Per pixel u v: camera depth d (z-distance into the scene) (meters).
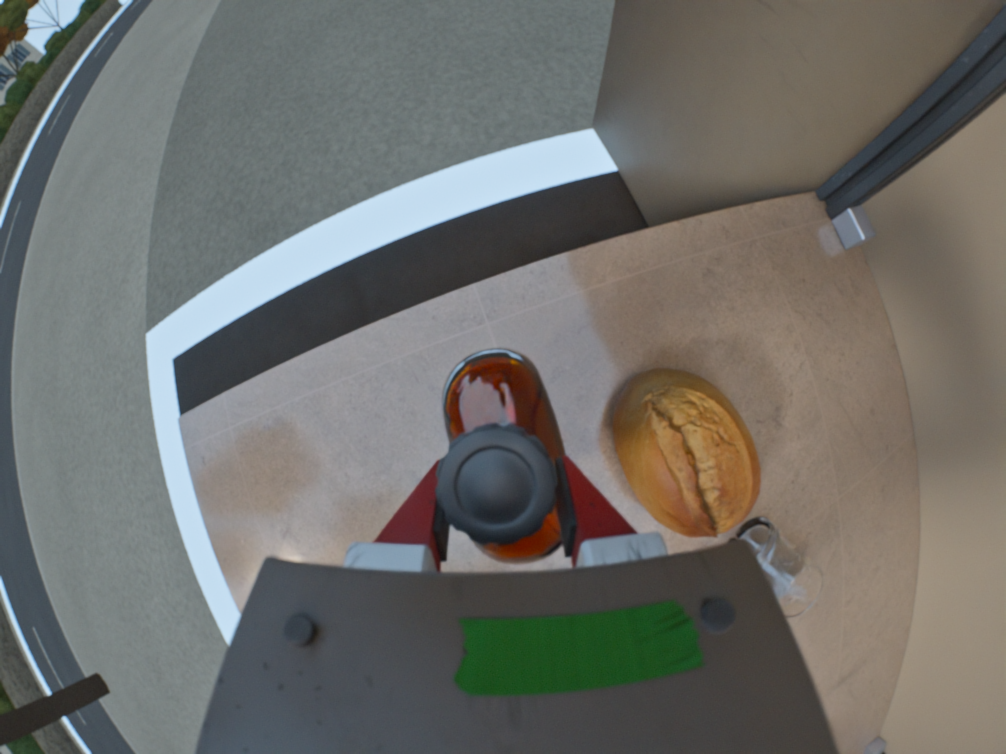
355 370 0.318
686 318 0.302
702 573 0.057
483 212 1.137
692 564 0.059
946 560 0.186
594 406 0.301
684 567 0.058
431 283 1.124
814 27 0.219
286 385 0.322
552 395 0.304
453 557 0.296
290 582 0.056
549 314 0.311
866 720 0.206
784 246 0.301
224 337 1.170
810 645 0.252
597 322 0.307
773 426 0.286
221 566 0.310
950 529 0.189
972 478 0.161
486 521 0.091
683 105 0.627
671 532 0.285
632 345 0.303
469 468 0.093
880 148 0.180
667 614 0.050
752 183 0.556
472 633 0.050
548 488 0.091
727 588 0.053
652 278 0.308
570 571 0.061
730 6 0.327
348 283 1.146
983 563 0.116
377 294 1.134
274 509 0.312
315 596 0.055
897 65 0.138
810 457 0.279
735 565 0.057
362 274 1.145
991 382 0.133
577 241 1.105
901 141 0.153
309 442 0.315
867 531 0.261
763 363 0.292
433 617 0.053
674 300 0.304
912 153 0.144
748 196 0.585
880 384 0.277
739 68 0.414
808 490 0.276
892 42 0.120
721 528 0.233
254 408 0.323
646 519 0.288
